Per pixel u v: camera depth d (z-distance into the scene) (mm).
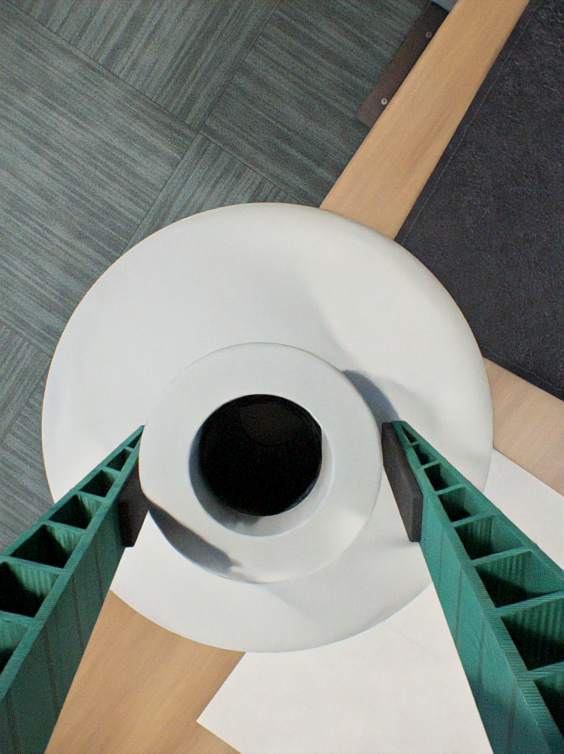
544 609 74
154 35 1111
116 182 1140
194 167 1125
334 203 386
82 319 141
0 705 60
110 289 140
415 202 378
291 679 414
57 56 1129
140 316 137
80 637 83
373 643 407
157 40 1112
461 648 81
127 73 1121
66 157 1143
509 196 373
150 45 1113
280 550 107
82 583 84
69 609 79
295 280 136
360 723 413
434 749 410
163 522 107
